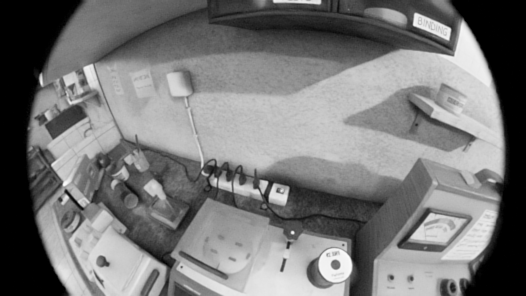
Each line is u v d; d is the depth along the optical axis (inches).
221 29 10.82
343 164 15.60
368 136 12.76
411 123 10.32
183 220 15.61
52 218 32.73
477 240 4.63
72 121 29.38
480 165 8.13
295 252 10.11
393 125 11.18
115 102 22.58
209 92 15.34
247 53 11.74
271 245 10.61
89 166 16.44
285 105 13.81
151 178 20.45
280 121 15.01
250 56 11.85
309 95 12.51
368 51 8.65
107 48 11.76
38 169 33.98
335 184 17.68
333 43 9.26
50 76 7.34
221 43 11.67
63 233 10.07
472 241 4.90
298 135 15.33
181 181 20.27
